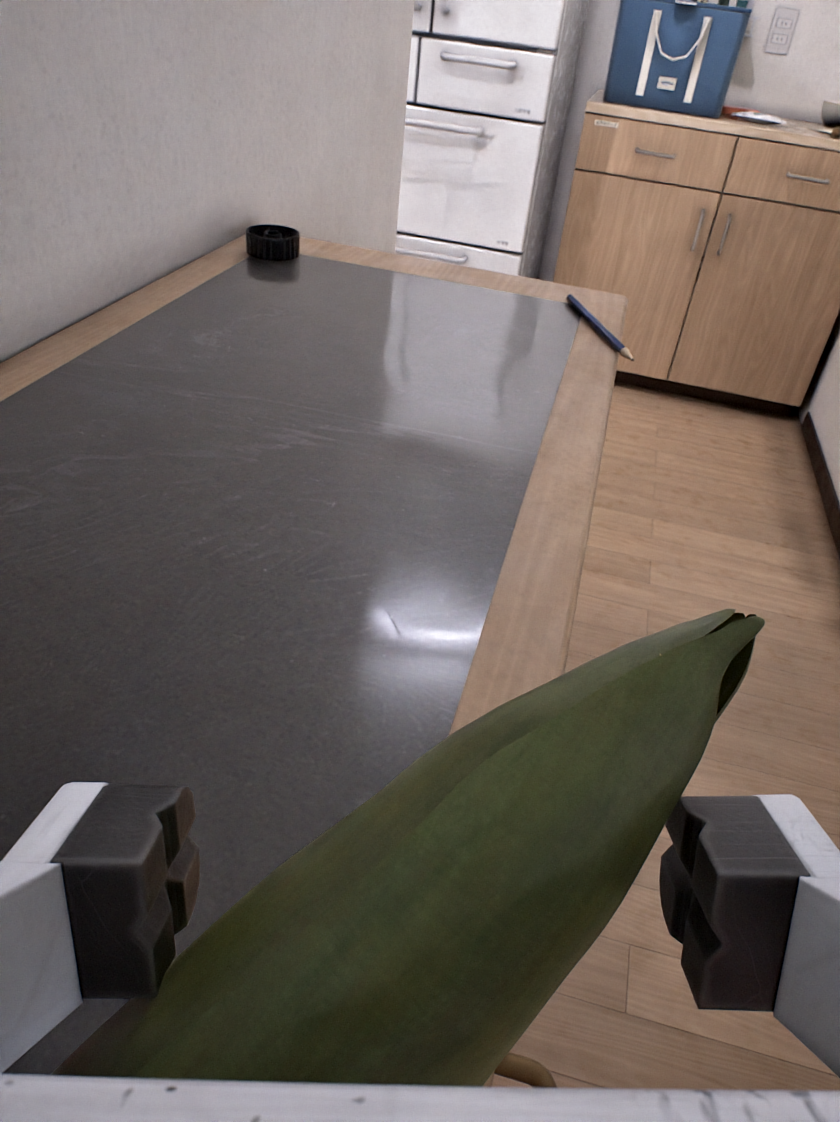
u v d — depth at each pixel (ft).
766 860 0.270
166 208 2.453
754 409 9.690
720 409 9.587
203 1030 0.255
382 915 0.257
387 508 1.547
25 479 1.499
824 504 7.908
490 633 1.286
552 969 0.267
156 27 2.190
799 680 5.782
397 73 4.288
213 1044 0.251
